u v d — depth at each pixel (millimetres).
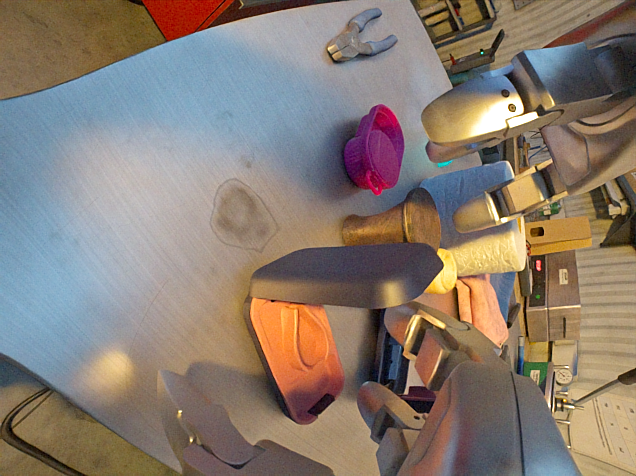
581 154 134
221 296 163
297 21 236
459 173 332
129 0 919
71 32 780
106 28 857
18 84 681
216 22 826
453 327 137
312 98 237
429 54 499
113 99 127
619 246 1238
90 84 118
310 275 134
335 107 258
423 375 128
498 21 2040
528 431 61
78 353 105
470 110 113
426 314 152
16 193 95
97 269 118
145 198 138
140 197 136
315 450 196
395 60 373
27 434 622
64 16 771
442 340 128
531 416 66
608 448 766
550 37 1934
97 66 836
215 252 164
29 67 701
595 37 111
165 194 146
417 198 206
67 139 110
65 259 107
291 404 170
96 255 118
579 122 128
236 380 162
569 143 140
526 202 184
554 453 56
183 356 142
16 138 96
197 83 163
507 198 202
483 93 110
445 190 323
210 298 158
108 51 863
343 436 219
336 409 217
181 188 153
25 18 710
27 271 95
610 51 106
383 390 181
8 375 610
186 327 146
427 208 217
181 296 147
